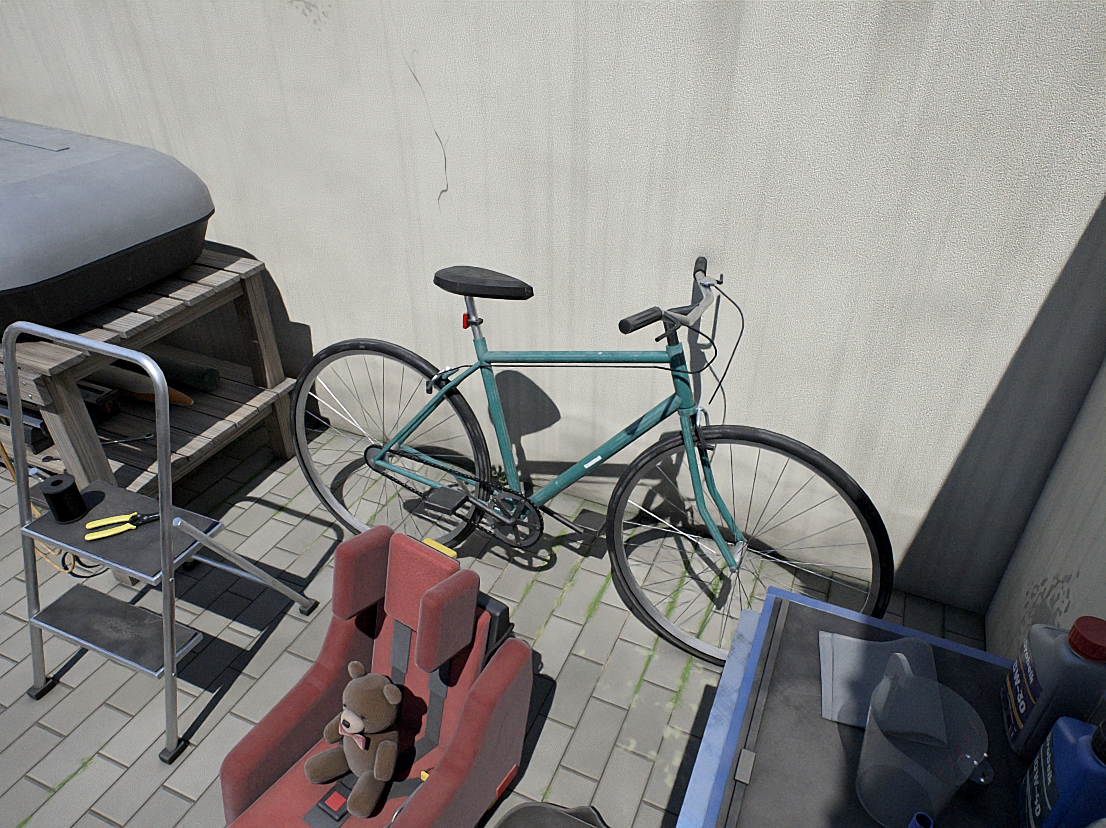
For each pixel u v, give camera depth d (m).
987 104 1.555
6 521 2.486
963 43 1.522
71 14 2.414
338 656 1.634
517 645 1.530
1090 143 1.522
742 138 1.775
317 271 2.540
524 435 2.533
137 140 2.573
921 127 1.620
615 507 1.946
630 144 1.889
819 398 2.027
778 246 1.866
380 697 1.459
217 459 2.756
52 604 1.891
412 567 1.494
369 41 2.040
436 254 2.303
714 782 0.947
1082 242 1.610
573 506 2.540
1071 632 0.886
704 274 1.834
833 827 0.902
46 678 1.961
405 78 2.051
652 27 1.735
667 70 1.767
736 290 1.968
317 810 1.505
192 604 2.189
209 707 1.912
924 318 1.813
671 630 2.029
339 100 2.170
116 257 1.995
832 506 2.181
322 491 2.381
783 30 1.633
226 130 2.394
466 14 1.895
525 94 1.935
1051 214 1.606
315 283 2.572
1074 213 1.590
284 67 2.191
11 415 1.715
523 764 1.782
